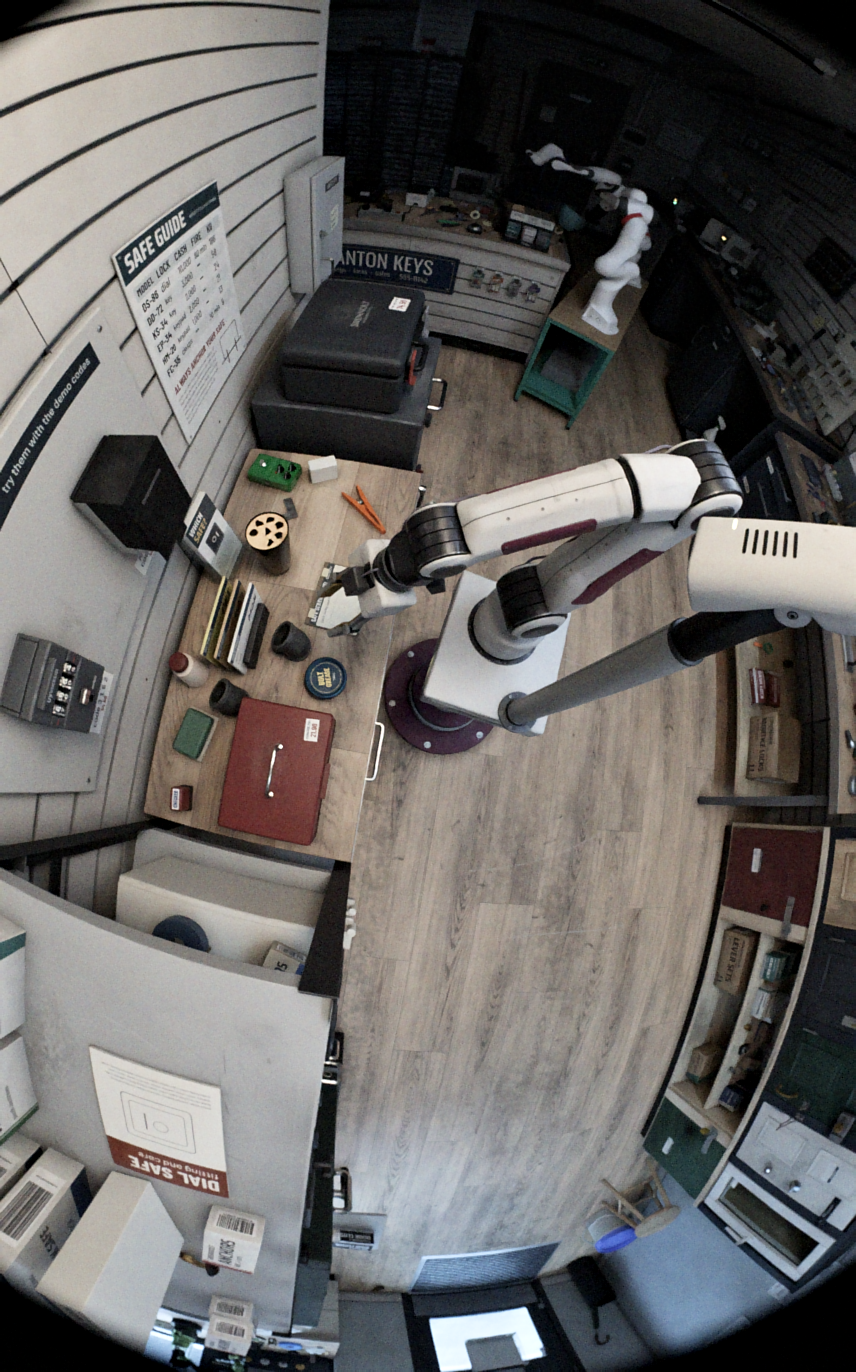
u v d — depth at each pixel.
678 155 2.046
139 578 0.661
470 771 1.771
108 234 0.296
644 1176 1.216
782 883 1.314
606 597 2.046
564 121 2.098
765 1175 0.522
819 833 1.209
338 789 0.861
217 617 0.812
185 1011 0.296
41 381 0.312
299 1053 0.300
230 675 0.890
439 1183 1.198
